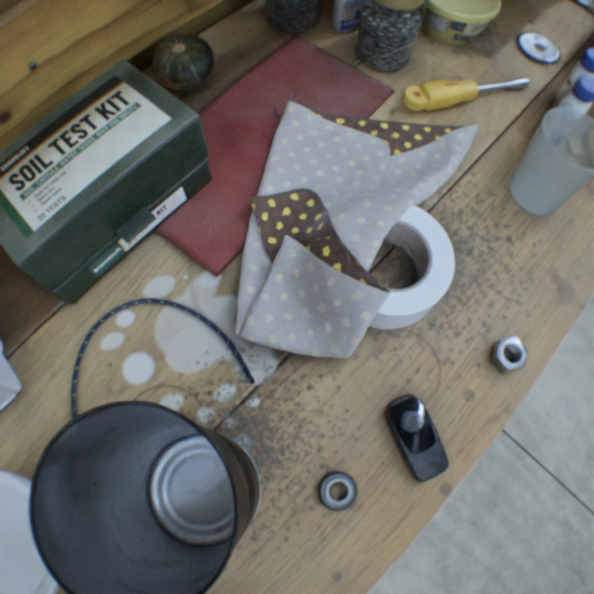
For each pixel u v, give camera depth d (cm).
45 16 38.0
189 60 48.0
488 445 39.7
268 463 39.1
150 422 28.0
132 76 40.6
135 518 32.5
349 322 39.2
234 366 42.0
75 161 37.1
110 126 38.4
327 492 37.5
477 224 47.6
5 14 35.6
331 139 50.2
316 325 41.0
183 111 38.9
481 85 52.9
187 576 25.1
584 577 111.4
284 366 42.1
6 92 40.6
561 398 130.2
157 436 33.6
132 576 23.6
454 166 48.5
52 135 38.3
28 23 37.2
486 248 46.6
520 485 121.4
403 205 42.0
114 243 42.2
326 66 54.7
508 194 49.1
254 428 40.1
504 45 58.0
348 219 41.6
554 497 119.9
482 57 56.8
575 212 48.5
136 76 40.6
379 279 45.2
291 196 47.1
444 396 41.3
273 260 44.4
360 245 40.3
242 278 43.1
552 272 45.8
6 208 35.6
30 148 37.8
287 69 54.4
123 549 26.7
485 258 46.2
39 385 40.9
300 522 37.4
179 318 43.5
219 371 41.8
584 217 48.4
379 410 40.8
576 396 130.4
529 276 45.6
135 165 37.1
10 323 43.0
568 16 61.8
